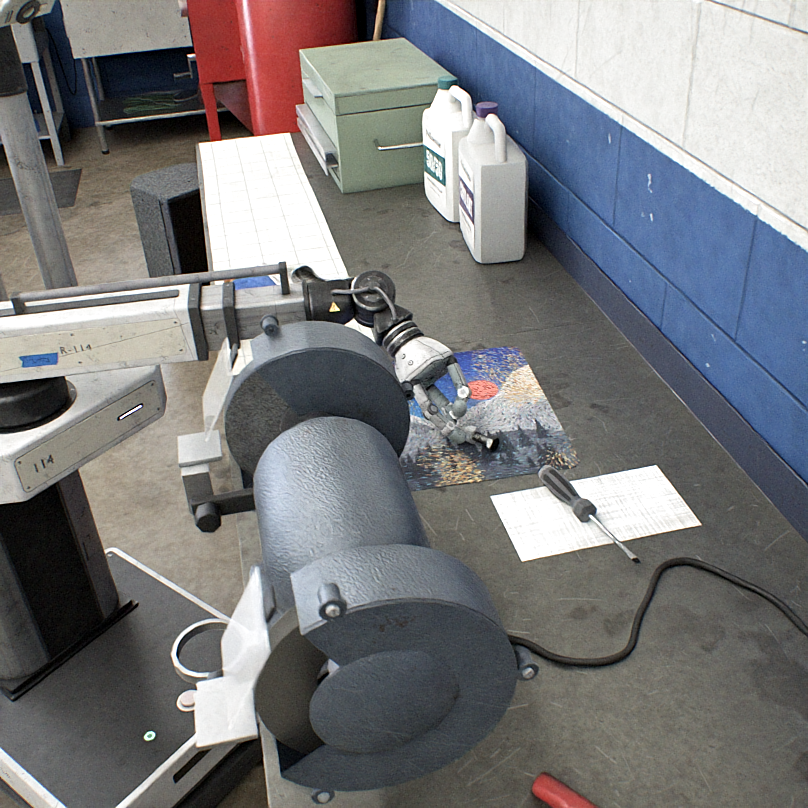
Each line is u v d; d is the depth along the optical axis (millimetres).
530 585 1090
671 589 1072
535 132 1856
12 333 1287
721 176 1194
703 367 1329
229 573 2356
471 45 2188
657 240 1405
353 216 2081
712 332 1286
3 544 1613
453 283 1771
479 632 697
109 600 1874
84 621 1830
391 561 695
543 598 1071
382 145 2161
